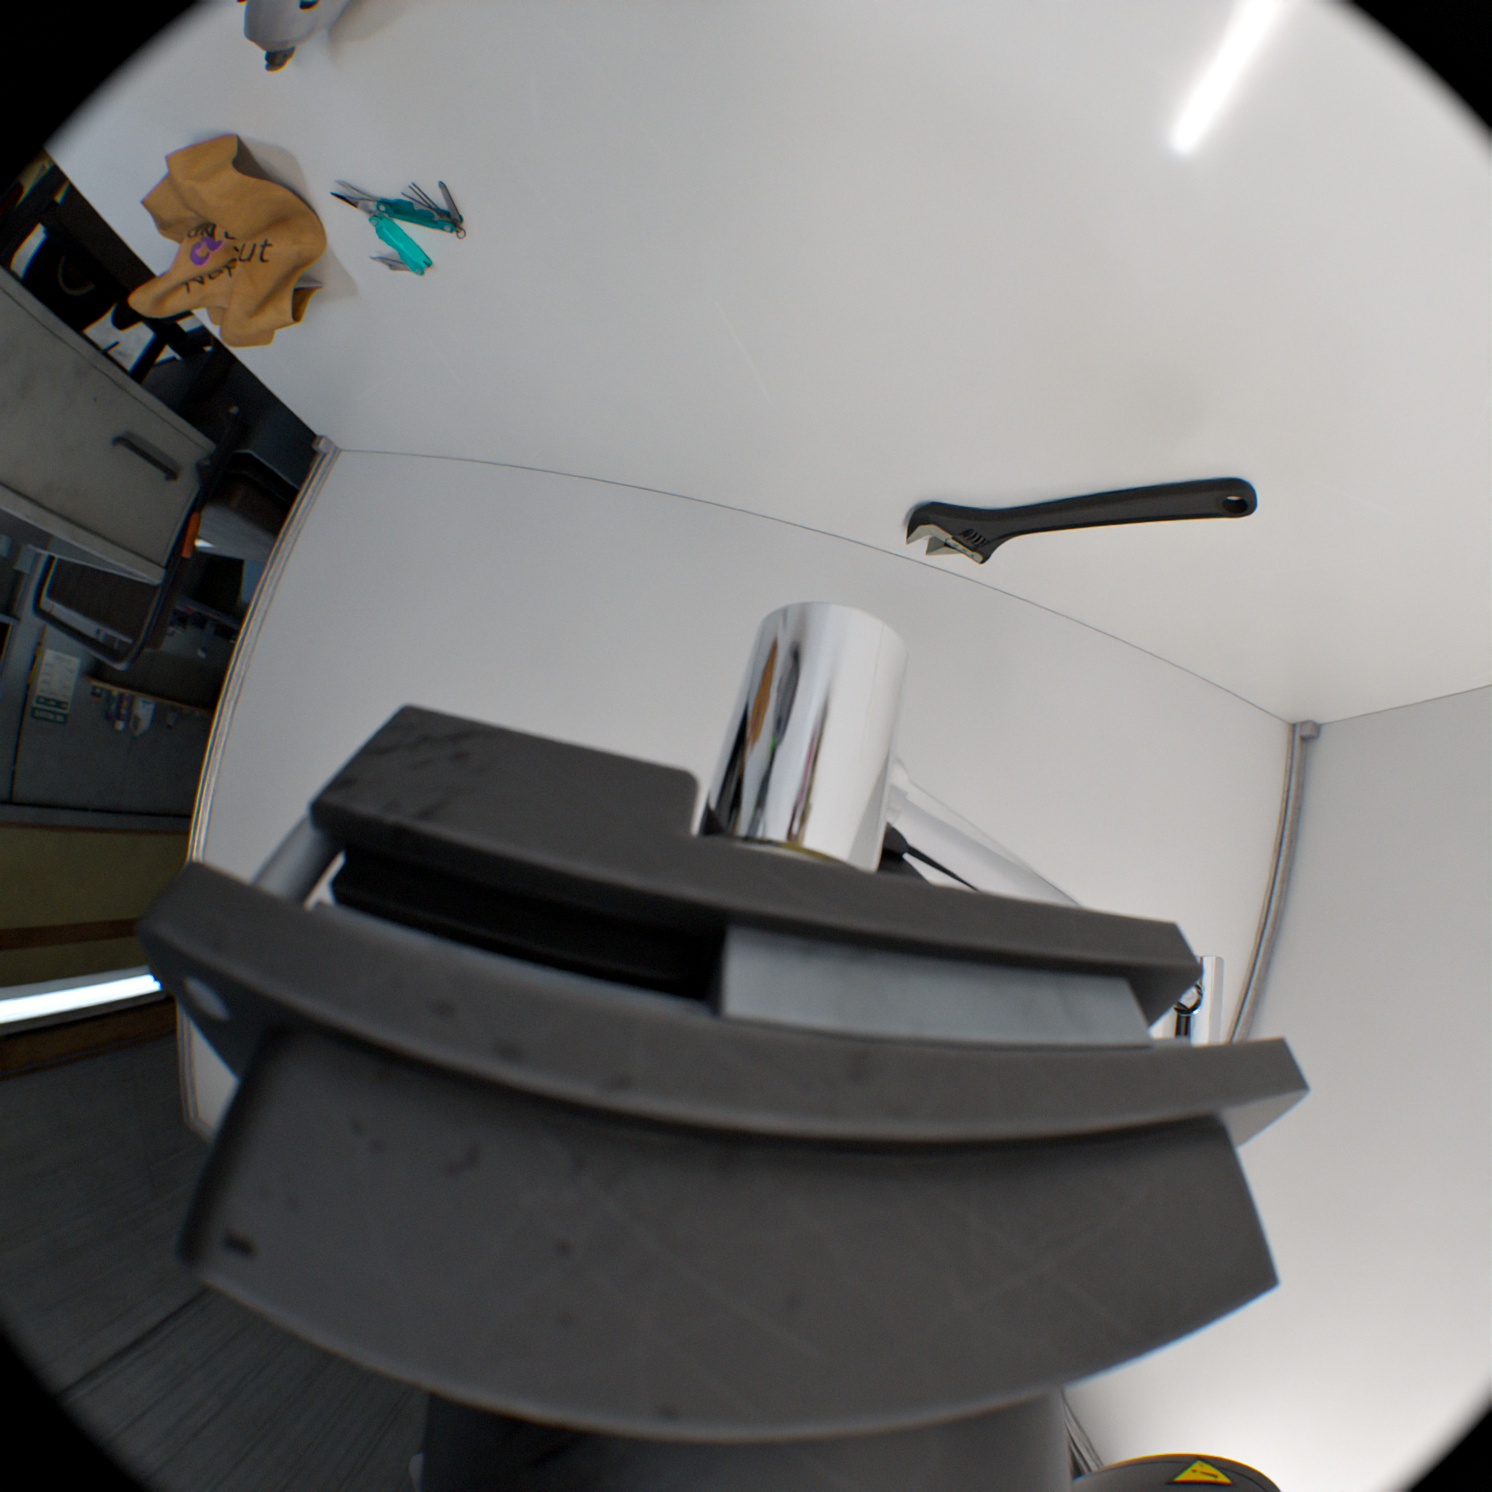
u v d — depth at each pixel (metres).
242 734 0.524
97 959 2.073
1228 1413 0.197
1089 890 0.534
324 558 0.546
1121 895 0.534
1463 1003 0.229
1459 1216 0.123
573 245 0.250
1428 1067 0.242
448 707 0.534
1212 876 0.539
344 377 0.400
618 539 0.554
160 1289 0.914
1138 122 0.098
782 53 0.114
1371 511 0.223
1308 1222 0.288
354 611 0.541
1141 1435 0.265
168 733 2.605
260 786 0.520
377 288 0.280
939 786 0.540
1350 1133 0.299
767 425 0.411
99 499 0.457
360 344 0.349
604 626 0.546
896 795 0.089
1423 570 0.228
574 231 0.238
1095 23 0.058
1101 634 0.559
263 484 0.915
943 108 0.129
